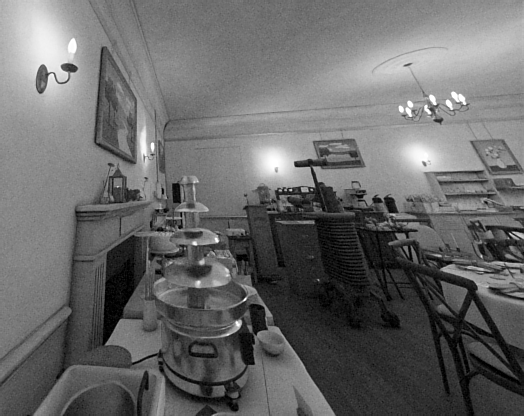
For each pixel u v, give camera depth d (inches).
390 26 110.85
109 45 81.59
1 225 29.33
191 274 31.41
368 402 58.94
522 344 43.47
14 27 34.79
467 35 118.97
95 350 28.99
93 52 65.84
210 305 32.95
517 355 46.18
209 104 200.55
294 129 222.53
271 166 213.13
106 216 50.64
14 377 29.28
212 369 26.35
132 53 114.55
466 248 155.61
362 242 122.80
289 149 216.27
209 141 231.58
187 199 38.14
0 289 28.36
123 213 63.22
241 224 199.14
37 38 40.23
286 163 212.02
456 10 101.99
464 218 161.57
